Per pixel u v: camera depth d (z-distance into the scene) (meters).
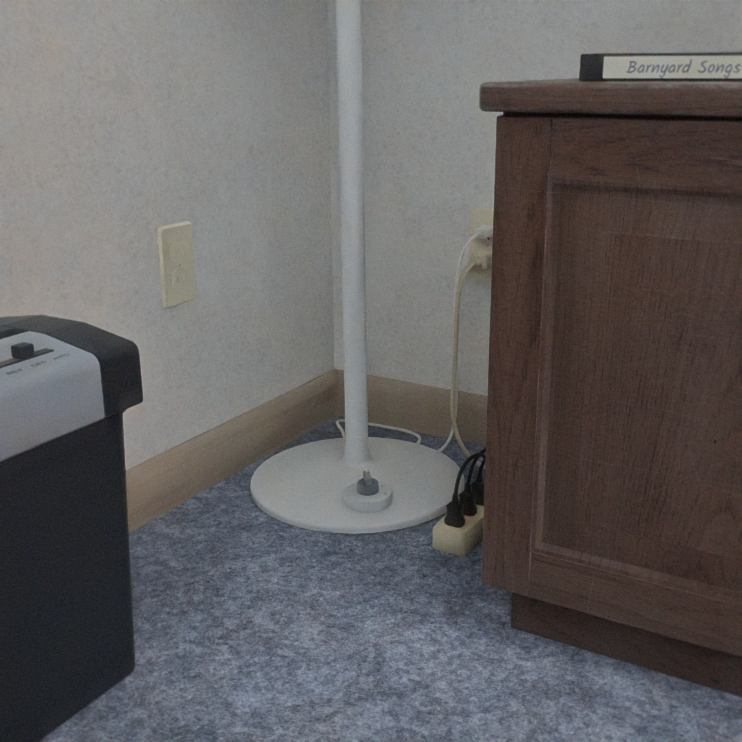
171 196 1.311
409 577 1.202
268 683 0.998
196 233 1.367
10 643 0.856
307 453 1.520
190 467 1.414
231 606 1.140
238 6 1.371
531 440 0.963
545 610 1.062
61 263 1.163
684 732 0.921
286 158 1.525
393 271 1.630
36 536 0.860
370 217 1.624
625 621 0.964
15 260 1.104
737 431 0.856
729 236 0.817
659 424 0.892
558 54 1.389
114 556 0.954
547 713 0.949
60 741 0.914
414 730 0.926
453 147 1.512
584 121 0.851
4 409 0.794
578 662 1.030
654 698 0.971
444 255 1.572
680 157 0.818
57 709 0.923
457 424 1.630
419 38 1.493
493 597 1.156
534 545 0.997
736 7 1.255
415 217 1.580
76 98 1.145
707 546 0.899
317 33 1.547
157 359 1.336
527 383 0.949
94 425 0.899
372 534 1.313
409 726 0.932
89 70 1.155
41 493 0.856
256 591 1.172
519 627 1.086
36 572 0.868
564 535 0.980
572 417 0.938
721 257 0.823
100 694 0.973
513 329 0.941
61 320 0.955
